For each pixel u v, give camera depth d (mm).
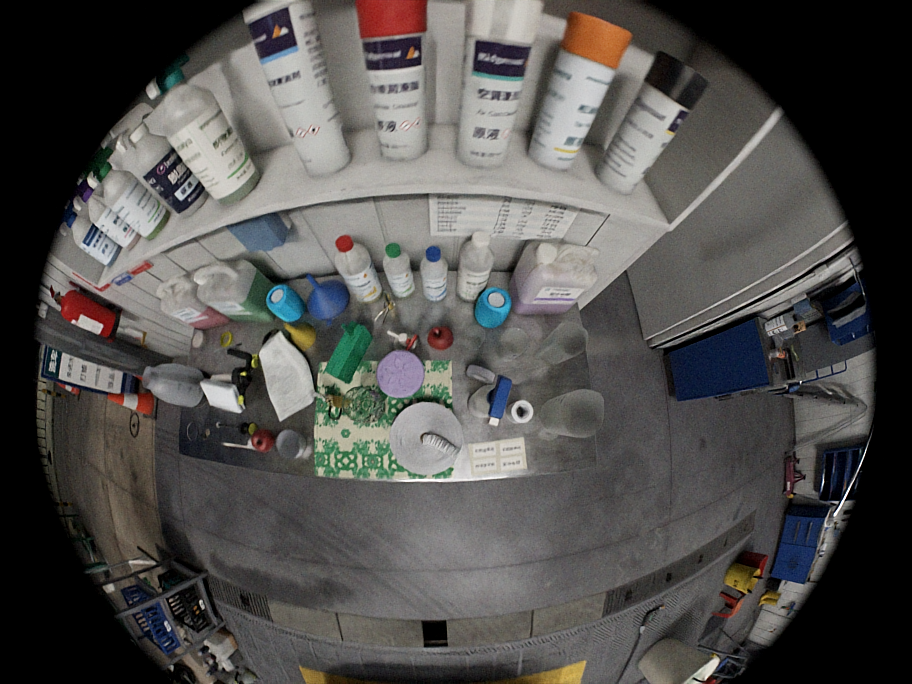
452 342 637
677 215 245
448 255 690
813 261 321
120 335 828
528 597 1229
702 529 1334
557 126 203
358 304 693
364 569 1234
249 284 528
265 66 85
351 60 161
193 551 1096
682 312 1258
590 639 1121
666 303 1398
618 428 1510
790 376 737
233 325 661
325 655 1009
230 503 1249
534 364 678
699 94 83
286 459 584
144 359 1125
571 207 480
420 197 475
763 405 1633
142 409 1197
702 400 1594
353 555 1252
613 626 1145
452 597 1218
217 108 114
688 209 225
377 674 998
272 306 569
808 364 767
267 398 618
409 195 467
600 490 1412
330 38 118
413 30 96
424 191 256
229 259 563
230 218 233
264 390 622
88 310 356
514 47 106
